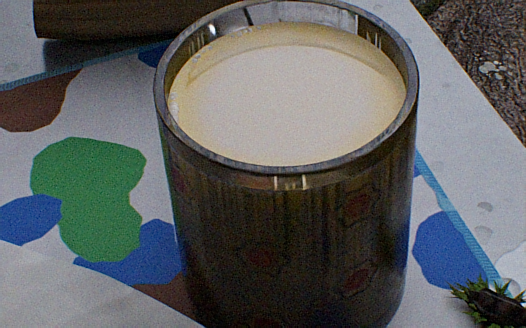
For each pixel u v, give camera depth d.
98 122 0.466
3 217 0.432
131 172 0.445
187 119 0.337
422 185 0.433
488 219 0.421
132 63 0.490
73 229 0.426
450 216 0.421
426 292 0.398
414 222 0.420
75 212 0.432
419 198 0.428
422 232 0.416
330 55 0.354
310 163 0.322
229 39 0.361
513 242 0.413
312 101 0.340
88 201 0.436
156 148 0.454
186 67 0.353
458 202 0.428
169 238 0.421
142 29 0.491
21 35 0.510
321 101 0.340
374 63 0.350
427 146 0.449
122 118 0.467
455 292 0.390
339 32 0.361
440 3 1.775
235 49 0.358
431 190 0.431
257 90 0.345
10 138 0.462
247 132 0.332
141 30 0.491
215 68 0.353
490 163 0.441
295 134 0.331
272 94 0.343
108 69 0.488
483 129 0.454
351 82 0.345
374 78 0.346
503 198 0.428
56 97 0.478
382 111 0.335
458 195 0.430
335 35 0.360
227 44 0.360
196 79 0.349
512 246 0.412
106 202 0.435
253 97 0.342
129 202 0.434
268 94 0.343
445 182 0.435
